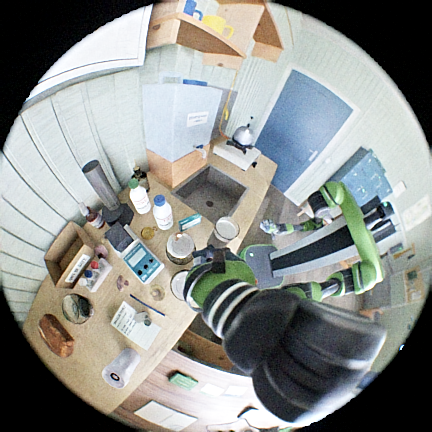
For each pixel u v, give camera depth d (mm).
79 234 246
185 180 565
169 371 243
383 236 235
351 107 541
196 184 671
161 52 136
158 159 432
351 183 1031
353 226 337
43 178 111
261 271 1075
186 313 308
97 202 360
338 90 500
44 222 150
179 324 284
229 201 729
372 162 649
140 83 197
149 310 282
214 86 434
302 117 1102
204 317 87
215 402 164
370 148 675
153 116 286
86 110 132
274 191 2170
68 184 206
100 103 151
